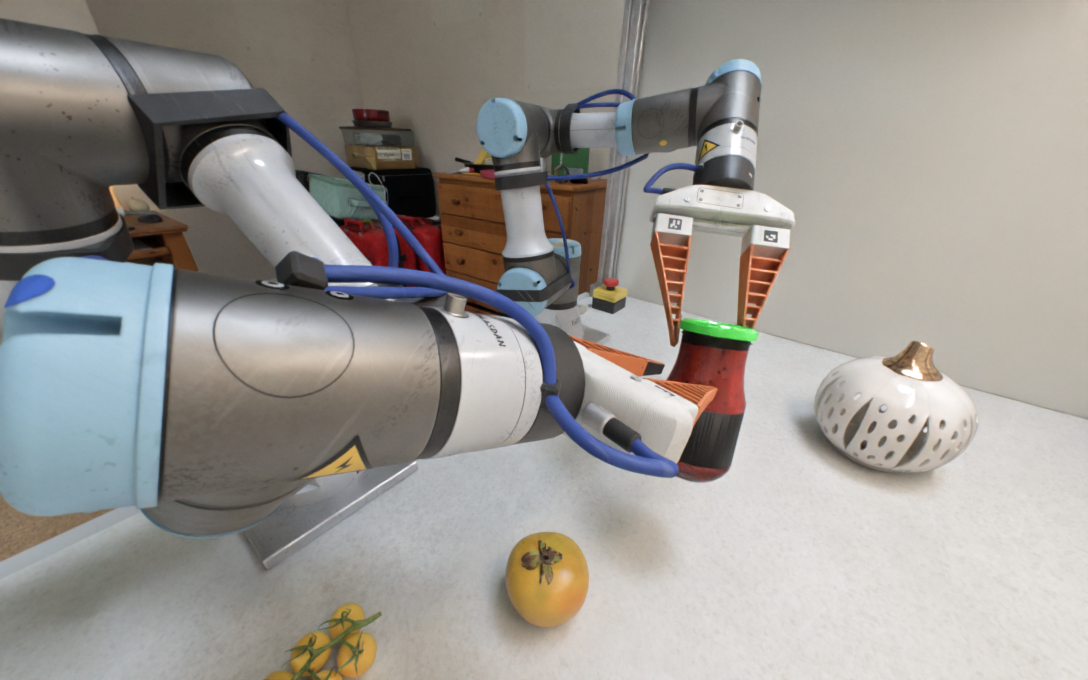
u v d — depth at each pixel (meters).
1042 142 0.575
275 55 2.429
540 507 0.463
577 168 1.747
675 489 0.492
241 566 0.390
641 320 0.969
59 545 0.408
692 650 0.335
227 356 0.089
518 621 0.352
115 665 0.315
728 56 0.772
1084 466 0.547
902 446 0.473
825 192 0.755
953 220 0.661
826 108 0.710
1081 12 0.518
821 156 0.739
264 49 2.378
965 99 0.605
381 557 0.402
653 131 0.460
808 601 0.374
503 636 0.341
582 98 1.892
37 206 0.190
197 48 2.153
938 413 0.457
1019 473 0.532
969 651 0.339
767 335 0.909
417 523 0.439
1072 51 0.532
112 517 0.439
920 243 0.697
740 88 0.414
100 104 0.193
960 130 0.620
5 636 0.331
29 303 0.073
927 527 0.451
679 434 0.171
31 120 0.176
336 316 0.112
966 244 0.661
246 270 2.666
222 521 0.148
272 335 0.097
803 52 0.702
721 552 0.417
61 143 0.187
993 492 0.501
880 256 0.738
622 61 0.864
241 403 0.090
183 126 0.221
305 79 2.591
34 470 0.072
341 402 0.106
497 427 0.151
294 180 0.248
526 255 0.605
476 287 0.160
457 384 0.133
